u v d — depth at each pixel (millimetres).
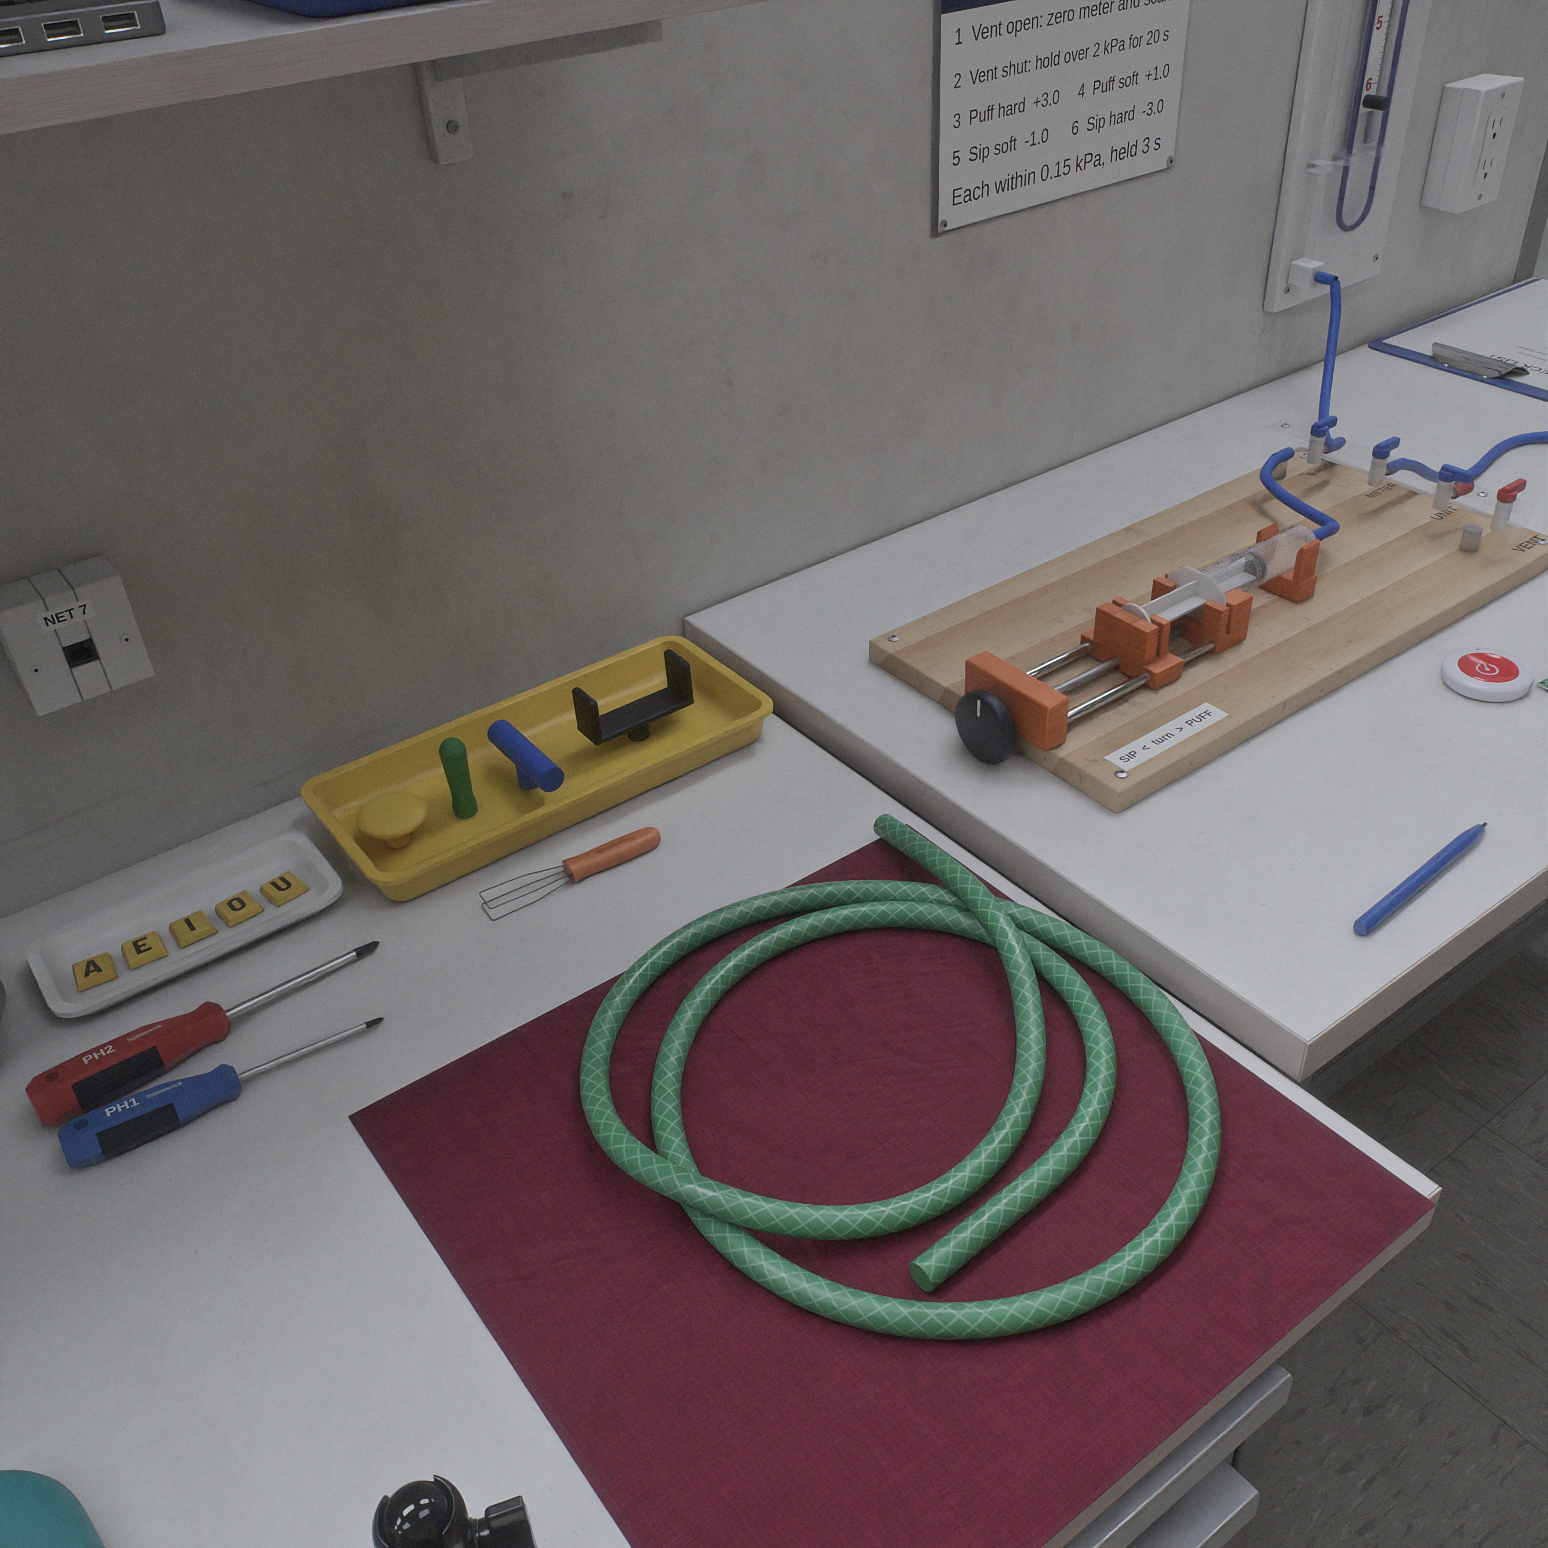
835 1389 643
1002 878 918
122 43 556
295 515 933
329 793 997
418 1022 842
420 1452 631
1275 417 1421
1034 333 1260
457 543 1013
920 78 1069
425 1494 481
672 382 1059
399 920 915
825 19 1000
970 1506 599
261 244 846
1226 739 972
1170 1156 736
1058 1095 772
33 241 776
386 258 893
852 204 1083
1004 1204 699
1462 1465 1348
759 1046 811
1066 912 897
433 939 899
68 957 897
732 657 1123
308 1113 790
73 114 528
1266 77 1289
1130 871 886
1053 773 968
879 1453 619
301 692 993
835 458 1188
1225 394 1463
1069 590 1132
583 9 622
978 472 1297
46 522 844
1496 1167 1613
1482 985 1837
